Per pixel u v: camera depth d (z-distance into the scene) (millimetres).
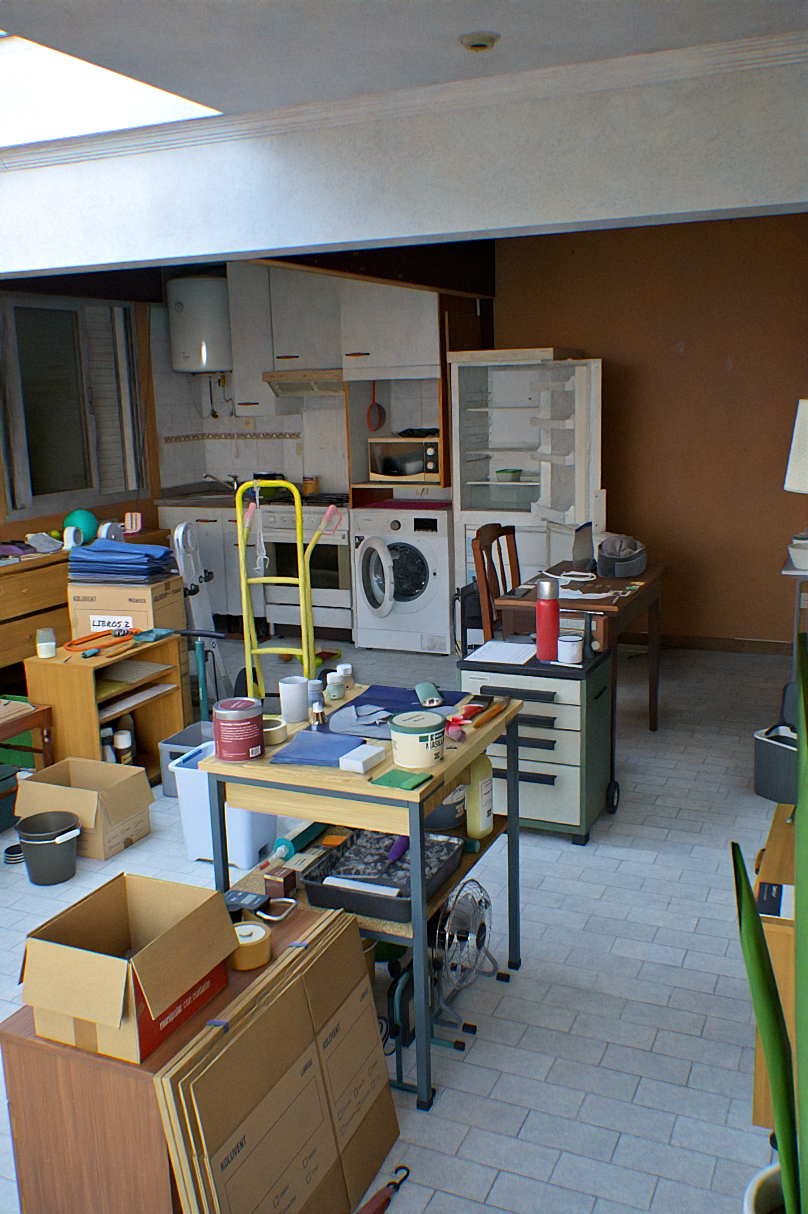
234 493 7143
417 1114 2359
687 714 5060
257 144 3554
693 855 3583
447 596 6146
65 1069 1830
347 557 6415
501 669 3657
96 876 3556
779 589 5998
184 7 2498
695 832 3762
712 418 5961
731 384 5885
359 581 6283
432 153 3323
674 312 5930
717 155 2998
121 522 6588
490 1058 2546
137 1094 1772
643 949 3008
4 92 3809
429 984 2546
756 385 5834
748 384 5849
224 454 7291
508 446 6338
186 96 3265
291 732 2596
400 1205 2100
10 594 5180
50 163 3889
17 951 3094
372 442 6281
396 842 2549
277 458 7130
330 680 2850
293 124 3470
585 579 4400
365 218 3453
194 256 3769
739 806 3975
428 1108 2365
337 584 6621
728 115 2967
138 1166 1805
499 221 3281
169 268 6873
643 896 3312
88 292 6067
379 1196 2090
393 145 3368
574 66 3047
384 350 6024
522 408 5880
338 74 3078
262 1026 1875
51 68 3711
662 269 5911
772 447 5864
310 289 6406
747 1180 2139
